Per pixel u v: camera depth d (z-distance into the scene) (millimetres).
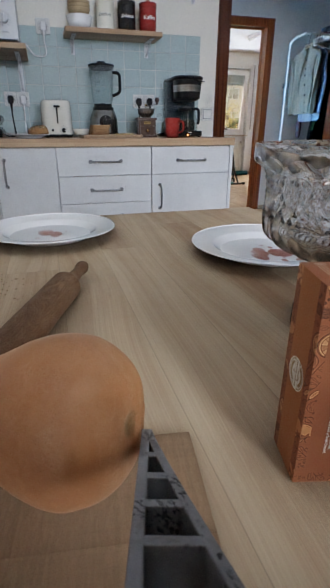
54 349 141
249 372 345
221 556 78
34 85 2320
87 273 583
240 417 291
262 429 280
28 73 2289
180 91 2285
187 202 2246
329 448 228
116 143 2001
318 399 214
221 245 704
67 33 2151
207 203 2282
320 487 234
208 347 385
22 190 1982
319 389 211
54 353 140
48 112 2108
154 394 317
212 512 219
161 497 113
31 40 2234
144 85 2483
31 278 564
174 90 2319
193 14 2410
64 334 154
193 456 251
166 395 315
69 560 190
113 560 190
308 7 4288
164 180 2162
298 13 4283
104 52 2355
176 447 258
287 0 4203
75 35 2179
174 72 2503
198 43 2478
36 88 2328
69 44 2291
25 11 2177
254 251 669
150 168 2117
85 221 845
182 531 97
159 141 2056
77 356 140
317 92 4143
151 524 97
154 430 279
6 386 135
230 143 2164
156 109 2556
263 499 227
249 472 244
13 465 127
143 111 2220
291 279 560
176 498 103
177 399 311
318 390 211
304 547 201
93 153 2009
